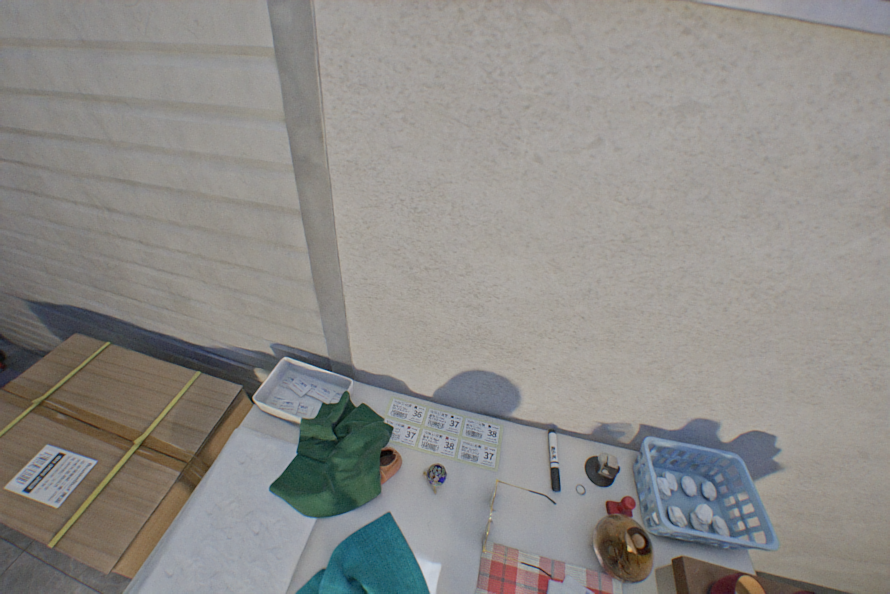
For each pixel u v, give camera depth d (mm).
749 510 803
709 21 281
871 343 433
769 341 477
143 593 459
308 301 682
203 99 452
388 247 552
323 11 355
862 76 272
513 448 712
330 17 357
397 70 379
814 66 278
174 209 612
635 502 585
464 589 517
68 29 428
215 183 547
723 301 457
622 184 397
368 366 786
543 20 315
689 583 461
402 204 495
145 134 516
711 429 637
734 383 547
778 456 639
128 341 1092
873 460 578
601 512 619
